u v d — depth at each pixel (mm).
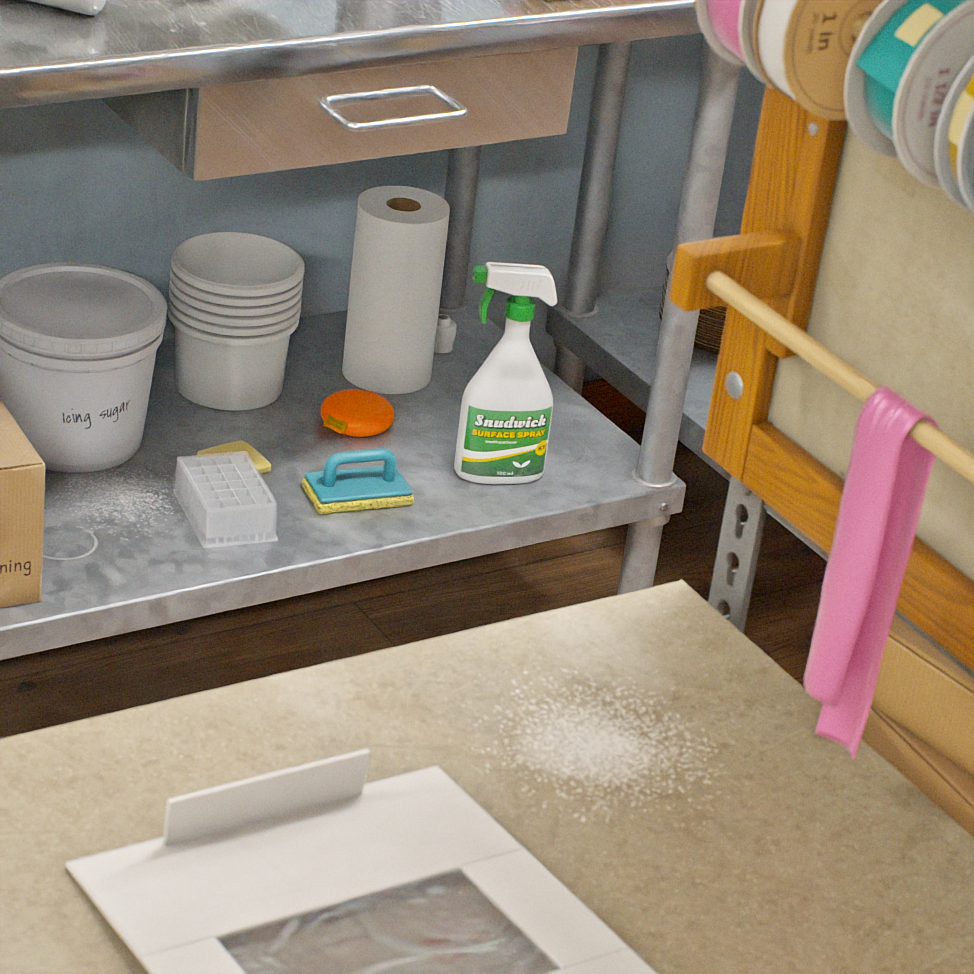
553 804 1540
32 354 2898
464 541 2984
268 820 1490
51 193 3177
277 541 2911
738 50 1424
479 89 2663
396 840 1481
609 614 1727
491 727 1601
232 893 1424
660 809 1548
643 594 1753
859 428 1447
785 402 1659
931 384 1535
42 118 3121
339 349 3327
